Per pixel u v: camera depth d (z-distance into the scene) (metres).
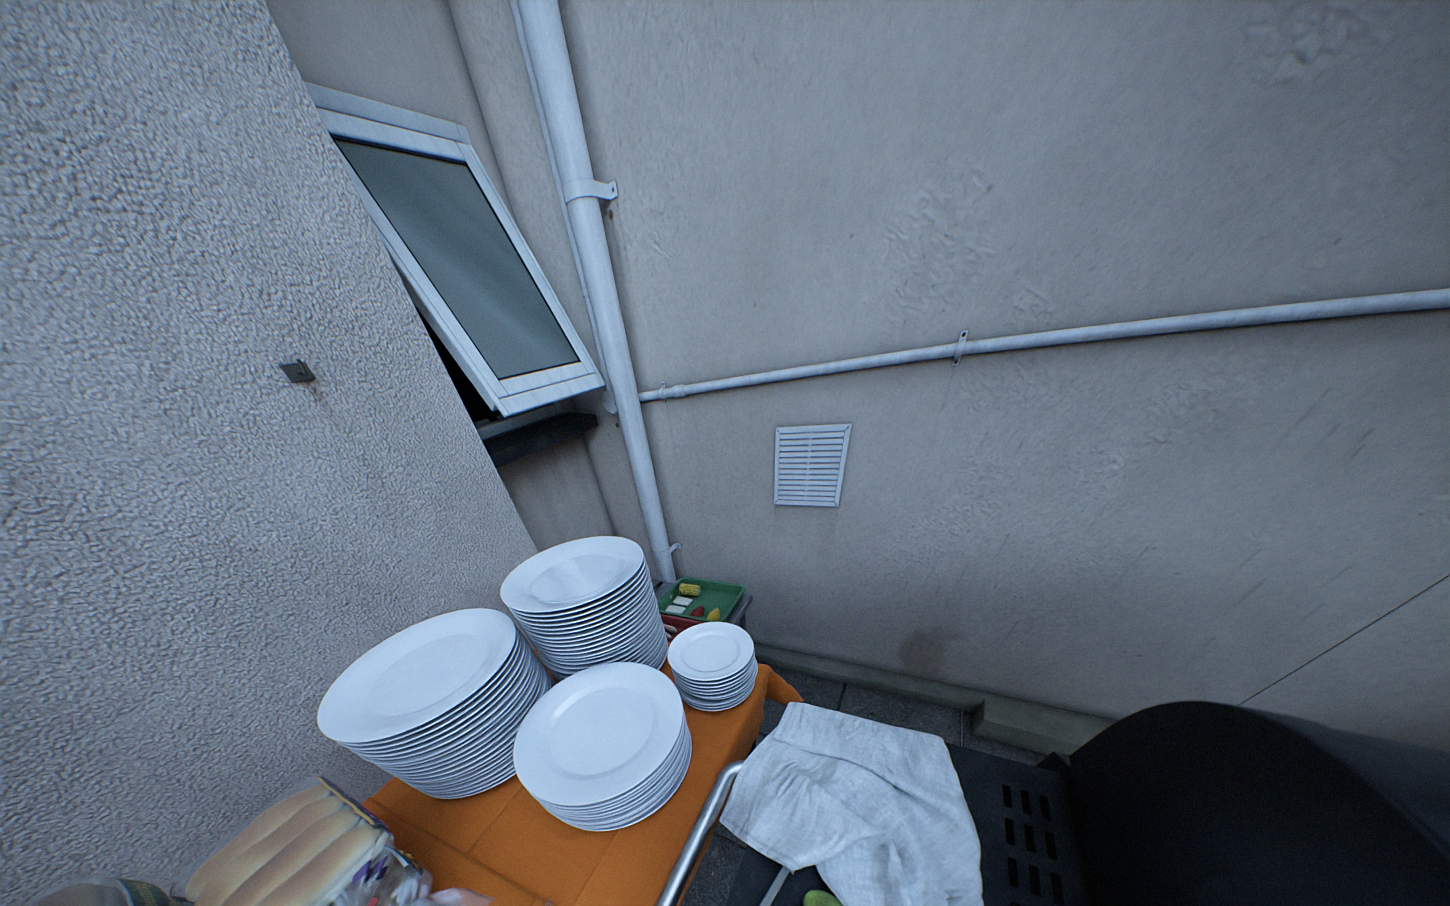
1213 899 0.219
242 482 0.575
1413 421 0.593
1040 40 0.517
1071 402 0.765
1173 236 0.581
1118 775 0.319
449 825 0.580
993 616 1.164
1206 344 0.638
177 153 0.449
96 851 0.534
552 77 0.700
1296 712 0.967
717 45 0.644
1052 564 0.990
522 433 1.118
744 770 0.474
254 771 0.674
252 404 0.563
